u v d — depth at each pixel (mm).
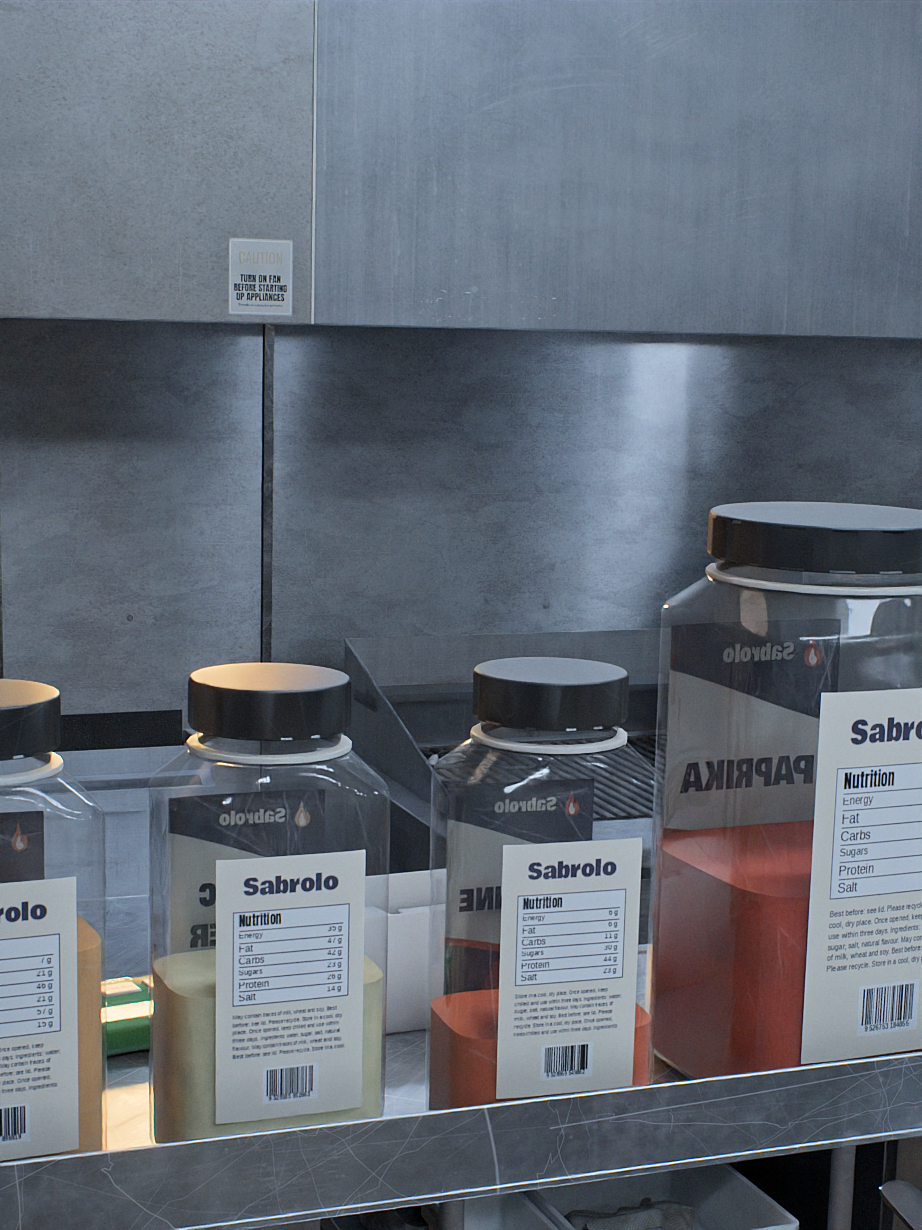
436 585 4451
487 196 3118
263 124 2978
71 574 4164
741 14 3215
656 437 4578
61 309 2921
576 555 4558
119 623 4217
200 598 4268
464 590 4477
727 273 3284
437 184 3087
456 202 3102
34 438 4090
